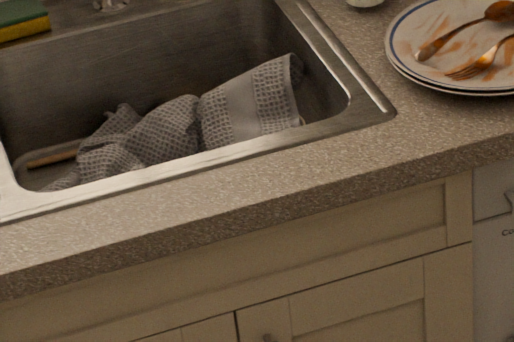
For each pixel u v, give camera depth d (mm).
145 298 1783
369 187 1741
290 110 1957
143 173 1767
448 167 1764
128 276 1756
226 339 1852
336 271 1851
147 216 1698
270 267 1822
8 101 2086
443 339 1980
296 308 1862
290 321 1871
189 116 2002
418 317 1953
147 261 1692
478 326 2032
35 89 2092
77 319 1766
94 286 1747
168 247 1691
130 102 2150
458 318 1967
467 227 1883
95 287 1749
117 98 2141
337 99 1919
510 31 1932
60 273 1660
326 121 1821
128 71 2125
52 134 2135
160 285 1780
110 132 2094
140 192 1739
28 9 2070
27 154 2134
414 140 1772
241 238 1771
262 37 2151
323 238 1824
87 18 2099
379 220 1838
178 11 2105
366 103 1845
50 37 2064
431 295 1928
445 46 1917
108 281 1750
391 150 1759
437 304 1940
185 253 1756
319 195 1722
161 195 1730
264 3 2120
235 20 2141
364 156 1755
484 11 1974
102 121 2151
